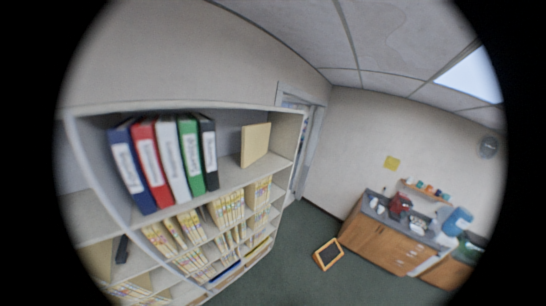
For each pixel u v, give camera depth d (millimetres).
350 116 1612
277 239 1582
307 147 2231
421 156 1027
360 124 1536
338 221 2005
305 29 523
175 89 410
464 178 623
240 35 510
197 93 496
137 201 217
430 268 661
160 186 272
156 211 268
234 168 627
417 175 1079
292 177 3334
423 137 984
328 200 2105
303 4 335
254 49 612
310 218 2053
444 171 820
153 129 246
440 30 156
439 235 628
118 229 160
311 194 2352
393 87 932
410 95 899
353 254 1366
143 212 234
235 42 513
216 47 459
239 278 976
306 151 2262
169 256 307
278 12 409
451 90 412
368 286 883
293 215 2083
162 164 311
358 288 886
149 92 330
